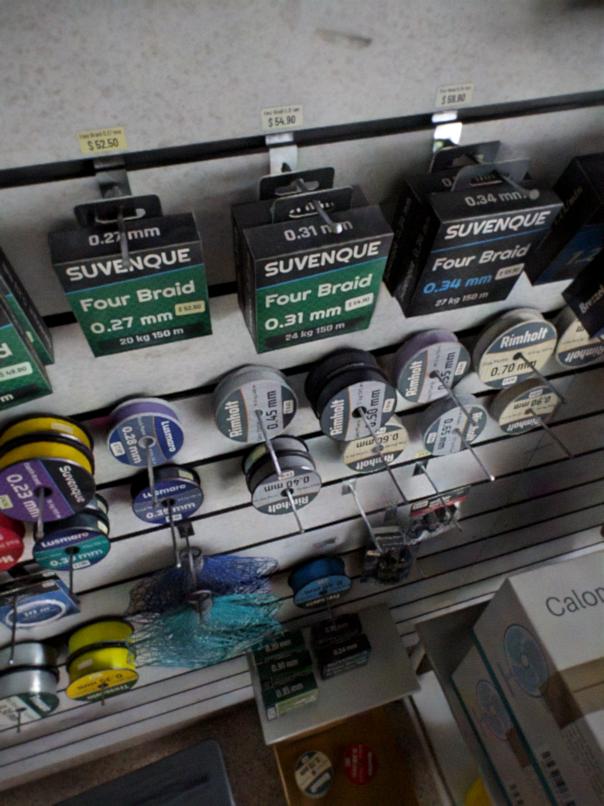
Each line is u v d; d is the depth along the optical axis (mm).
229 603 668
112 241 333
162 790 924
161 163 357
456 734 1285
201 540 719
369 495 764
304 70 339
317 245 328
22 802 1302
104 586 737
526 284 542
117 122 330
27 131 320
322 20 322
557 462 868
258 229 333
